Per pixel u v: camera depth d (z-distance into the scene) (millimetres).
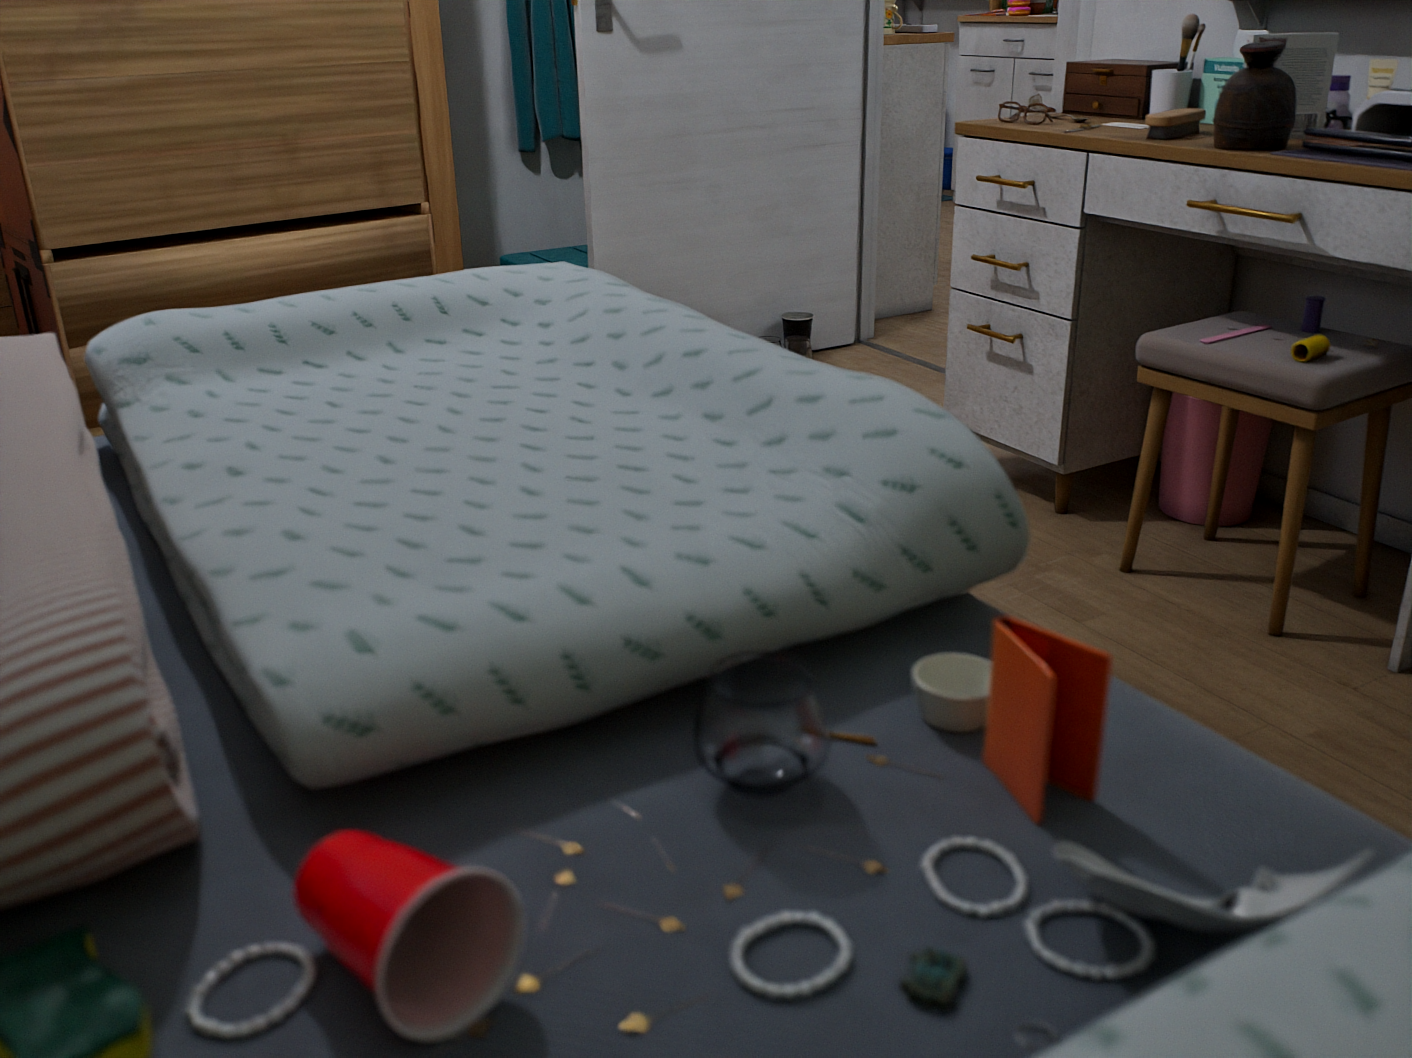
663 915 781
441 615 932
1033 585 2307
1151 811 867
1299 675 1990
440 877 675
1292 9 2385
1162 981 720
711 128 3389
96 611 817
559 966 742
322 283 2849
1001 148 2478
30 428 1165
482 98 4146
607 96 3213
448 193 3597
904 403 1183
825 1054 676
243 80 2621
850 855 831
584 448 1287
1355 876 799
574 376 1510
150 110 2528
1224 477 2408
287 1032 699
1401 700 1915
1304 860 814
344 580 1000
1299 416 1970
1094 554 2426
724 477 1198
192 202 2629
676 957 746
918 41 3899
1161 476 2601
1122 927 762
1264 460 2652
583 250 4198
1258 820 854
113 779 753
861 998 713
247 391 1500
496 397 1459
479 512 1133
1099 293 2425
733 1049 681
